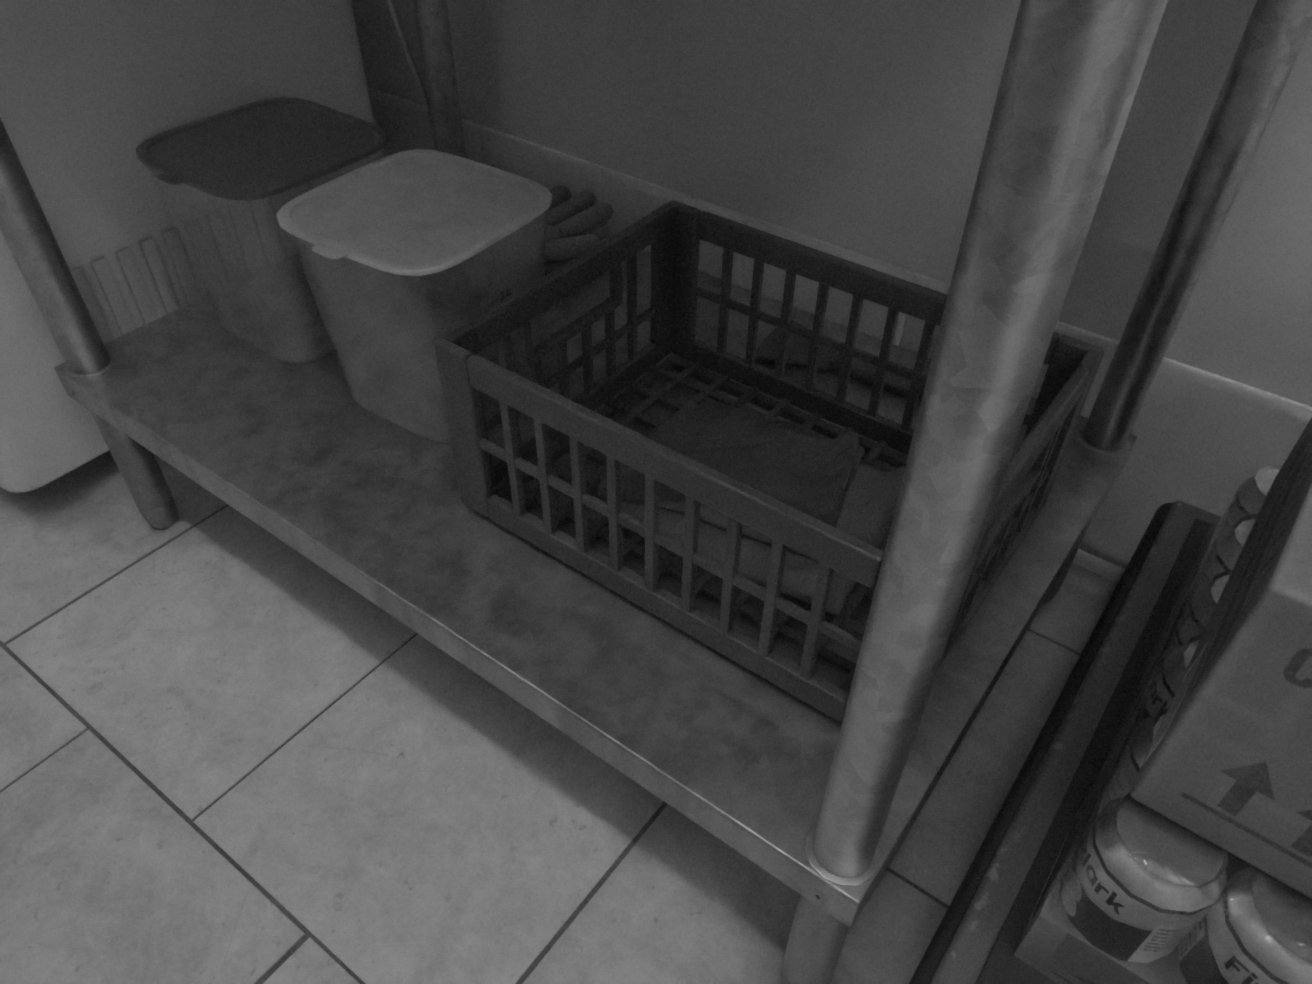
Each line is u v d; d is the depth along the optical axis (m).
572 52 1.098
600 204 1.150
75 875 0.800
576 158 1.181
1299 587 0.387
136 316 1.080
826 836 0.564
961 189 0.909
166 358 0.972
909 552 0.396
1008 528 0.688
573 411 0.643
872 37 0.881
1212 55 0.731
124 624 0.998
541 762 0.886
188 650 0.975
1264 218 0.770
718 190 1.081
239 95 1.071
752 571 0.733
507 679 0.702
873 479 0.816
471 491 0.787
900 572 0.406
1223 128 0.688
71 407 1.063
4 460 1.034
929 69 0.866
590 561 0.734
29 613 1.007
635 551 0.765
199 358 0.973
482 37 1.168
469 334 0.715
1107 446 0.882
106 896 0.788
